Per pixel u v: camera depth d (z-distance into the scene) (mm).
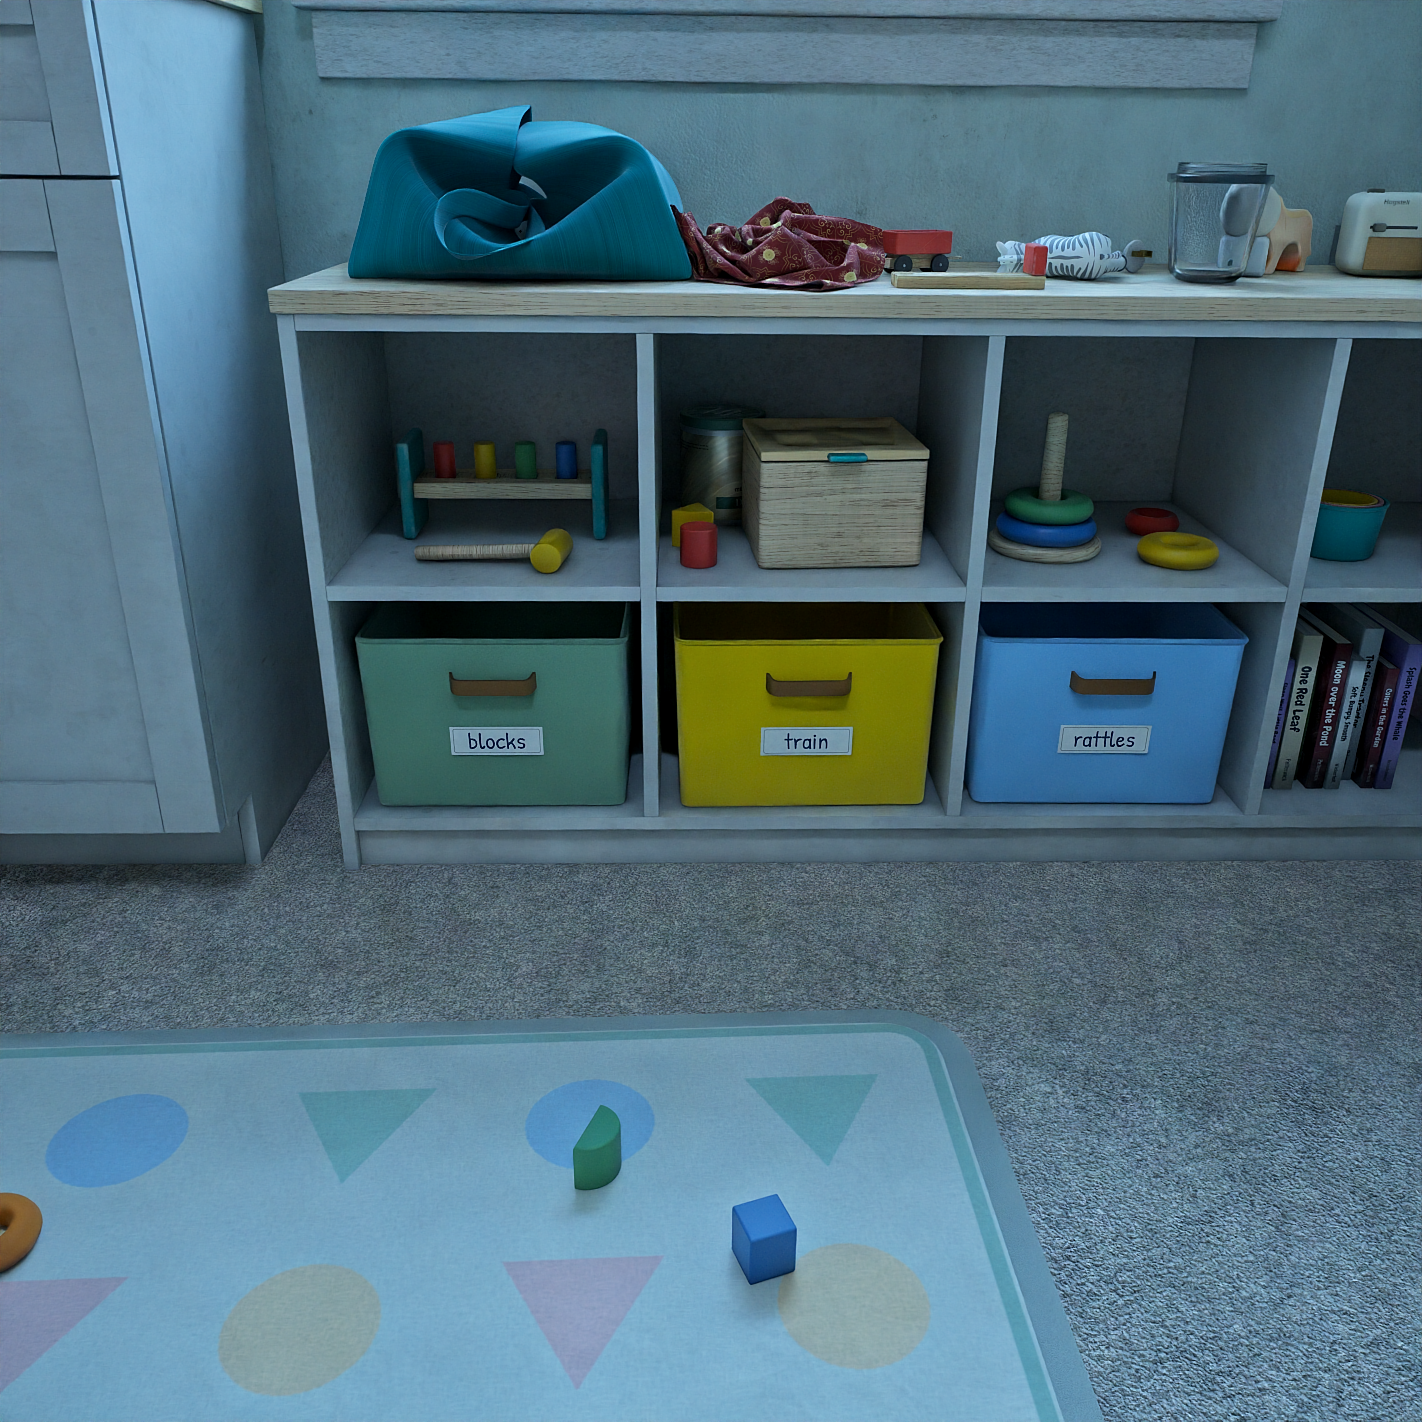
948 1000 1223
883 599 1319
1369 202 1368
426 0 1395
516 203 1337
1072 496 1418
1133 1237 959
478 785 1417
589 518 1543
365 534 1458
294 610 1562
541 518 1541
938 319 1209
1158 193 1525
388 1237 942
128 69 1099
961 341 1339
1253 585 1331
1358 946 1313
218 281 1309
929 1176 1003
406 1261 922
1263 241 1363
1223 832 1453
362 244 1254
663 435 1599
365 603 1458
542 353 1556
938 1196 984
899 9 1410
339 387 1349
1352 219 1395
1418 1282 923
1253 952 1301
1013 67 1456
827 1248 936
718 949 1297
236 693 1360
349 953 1284
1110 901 1387
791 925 1338
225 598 1328
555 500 1619
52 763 1290
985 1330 873
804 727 1393
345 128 1475
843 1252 933
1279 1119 1077
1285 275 1409
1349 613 1483
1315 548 1416
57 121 1051
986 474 1269
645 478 1263
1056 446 1389
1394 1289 917
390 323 1198
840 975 1258
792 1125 1053
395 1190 984
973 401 1283
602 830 1432
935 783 1482
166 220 1179
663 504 1606
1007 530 1412
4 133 1054
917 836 1445
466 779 1413
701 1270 917
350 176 1496
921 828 1428
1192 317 1208
